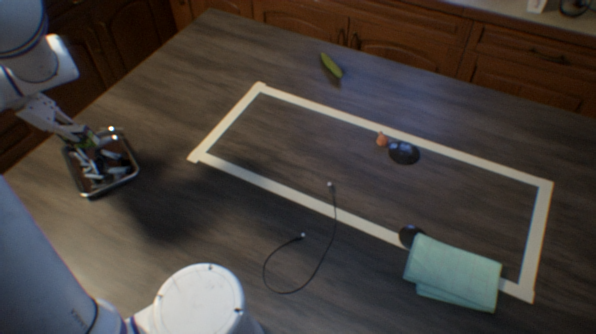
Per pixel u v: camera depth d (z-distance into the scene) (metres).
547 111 1.475
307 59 1.661
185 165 1.325
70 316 0.611
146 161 1.335
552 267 1.110
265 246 1.147
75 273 1.100
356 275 1.095
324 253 1.131
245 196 1.251
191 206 1.229
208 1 2.206
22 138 1.862
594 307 1.045
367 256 1.129
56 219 1.202
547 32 1.522
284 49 1.702
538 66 1.648
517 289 1.072
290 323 1.018
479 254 1.133
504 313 1.034
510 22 1.556
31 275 0.556
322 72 1.611
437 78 1.588
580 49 1.539
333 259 1.123
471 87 1.555
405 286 1.076
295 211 1.218
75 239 1.162
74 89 1.995
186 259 1.123
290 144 1.380
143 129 1.423
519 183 1.281
